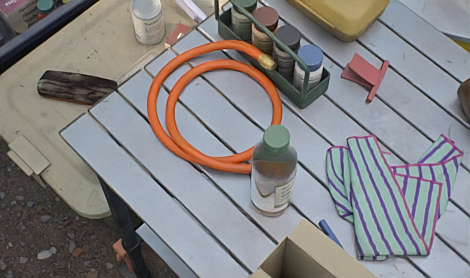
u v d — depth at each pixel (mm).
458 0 1458
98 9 1797
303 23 1306
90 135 1200
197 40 1288
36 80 1714
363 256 1103
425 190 1139
